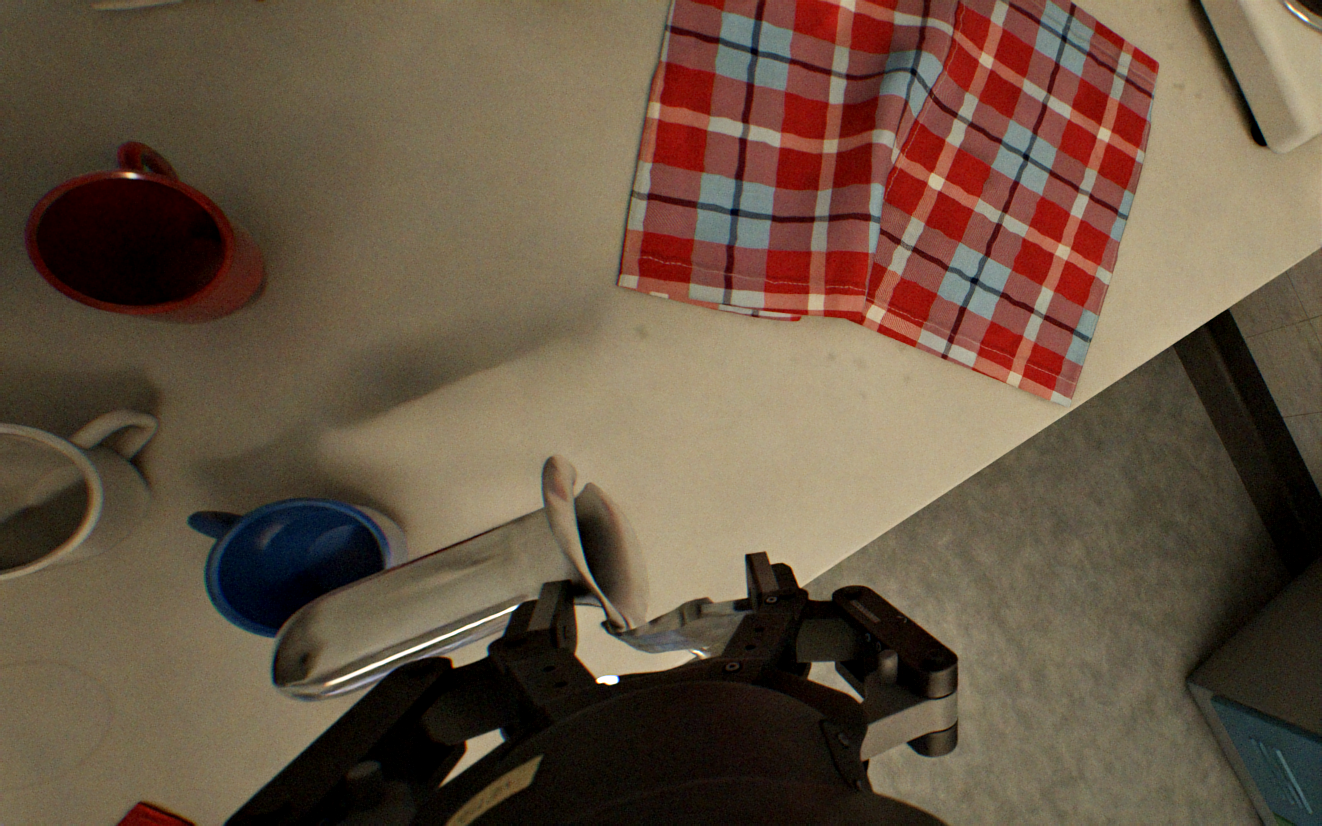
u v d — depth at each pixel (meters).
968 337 0.491
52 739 0.305
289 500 0.304
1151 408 1.626
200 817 0.322
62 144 0.319
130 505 0.297
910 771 1.341
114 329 0.322
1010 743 1.428
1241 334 1.618
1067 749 1.479
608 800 0.101
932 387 0.481
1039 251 0.519
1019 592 1.458
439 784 0.170
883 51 0.475
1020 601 1.458
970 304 0.493
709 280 0.424
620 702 0.123
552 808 0.102
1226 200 0.601
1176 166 0.581
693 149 0.426
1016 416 0.506
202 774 0.324
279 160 0.349
